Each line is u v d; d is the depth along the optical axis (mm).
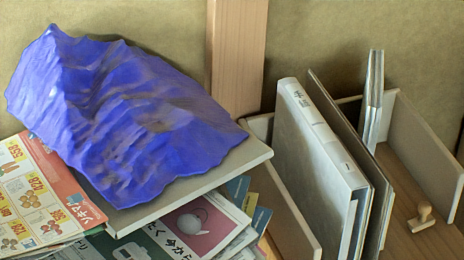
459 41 1970
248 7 1671
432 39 1938
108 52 1611
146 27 1667
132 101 1559
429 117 2090
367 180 1587
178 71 1694
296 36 1803
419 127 1841
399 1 1838
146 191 1460
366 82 1801
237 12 1669
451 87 2053
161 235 1487
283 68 1843
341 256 1626
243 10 1671
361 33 1857
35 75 1526
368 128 1700
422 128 1830
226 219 1489
